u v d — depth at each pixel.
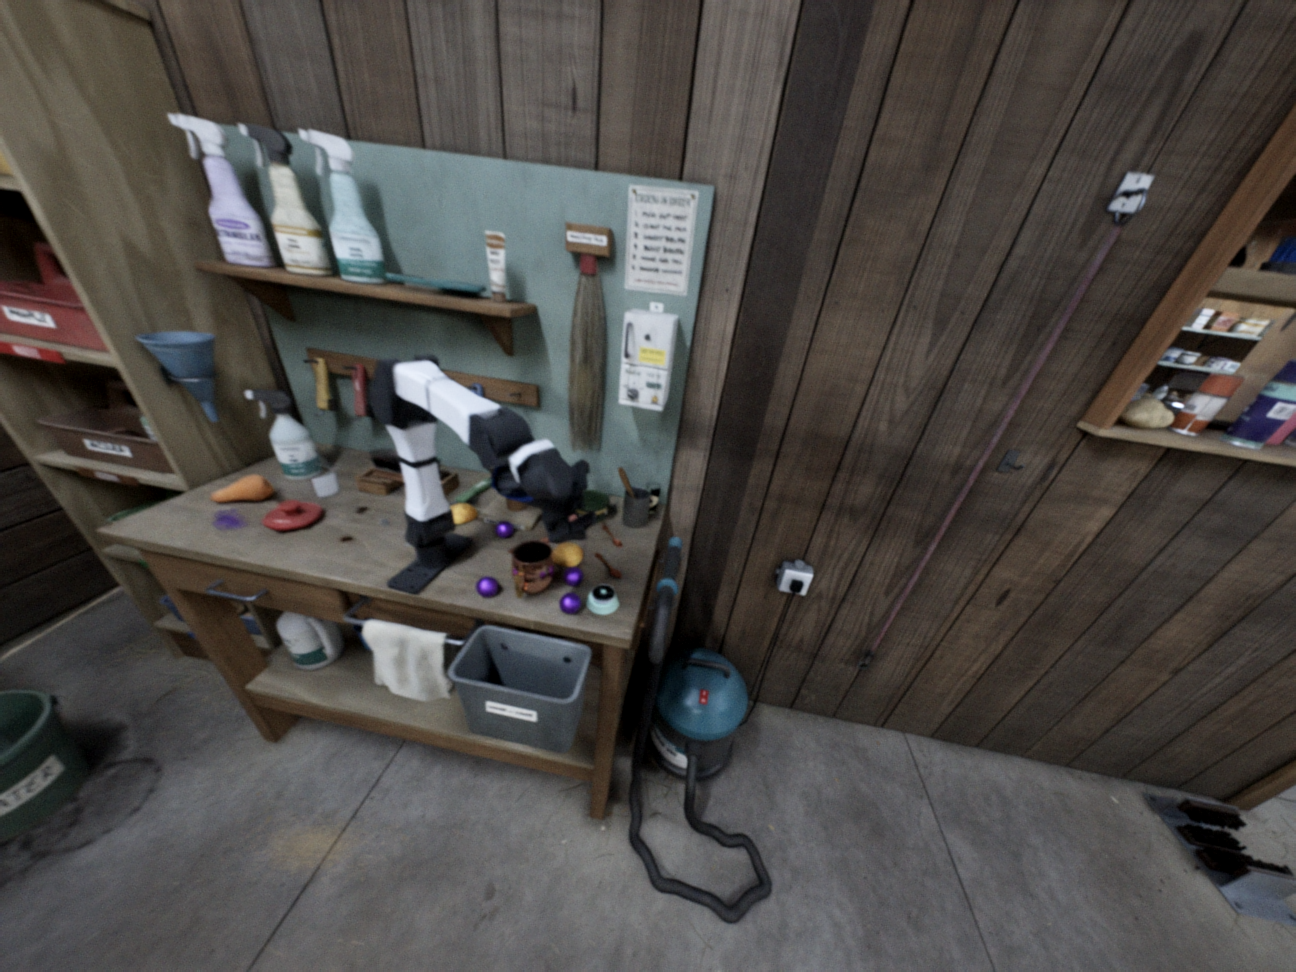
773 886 1.194
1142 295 0.861
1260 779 1.487
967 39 0.722
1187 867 1.365
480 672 0.880
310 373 1.224
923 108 0.772
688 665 1.335
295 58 0.874
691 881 1.181
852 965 1.074
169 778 1.243
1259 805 1.578
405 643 0.863
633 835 1.233
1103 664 1.340
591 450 1.184
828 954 1.086
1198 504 1.050
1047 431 1.018
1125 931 1.201
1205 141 0.740
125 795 1.196
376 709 1.209
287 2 0.832
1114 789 1.564
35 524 1.548
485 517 1.072
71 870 1.053
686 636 1.560
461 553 0.964
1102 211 0.806
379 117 0.904
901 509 1.177
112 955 0.945
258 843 1.141
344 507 1.065
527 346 1.088
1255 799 1.514
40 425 1.133
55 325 0.940
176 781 1.239
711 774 1.367
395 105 0.889
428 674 0.900
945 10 0.710
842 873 1.240
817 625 1.438
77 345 0.960
